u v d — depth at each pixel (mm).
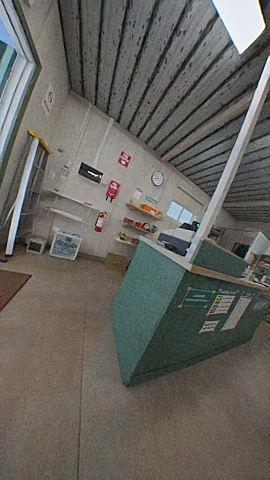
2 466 291
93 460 356
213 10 588
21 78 821
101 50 968
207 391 723
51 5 715
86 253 2101
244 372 961
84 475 323
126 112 1536
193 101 1126
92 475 328
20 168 1133
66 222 1859
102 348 774
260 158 1408
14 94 833
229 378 864
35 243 1565
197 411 600
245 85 855
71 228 1909
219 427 552
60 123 1512
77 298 1123
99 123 1677
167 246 749
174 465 397
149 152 2057
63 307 964
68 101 1477
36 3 631
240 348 1269
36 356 593
